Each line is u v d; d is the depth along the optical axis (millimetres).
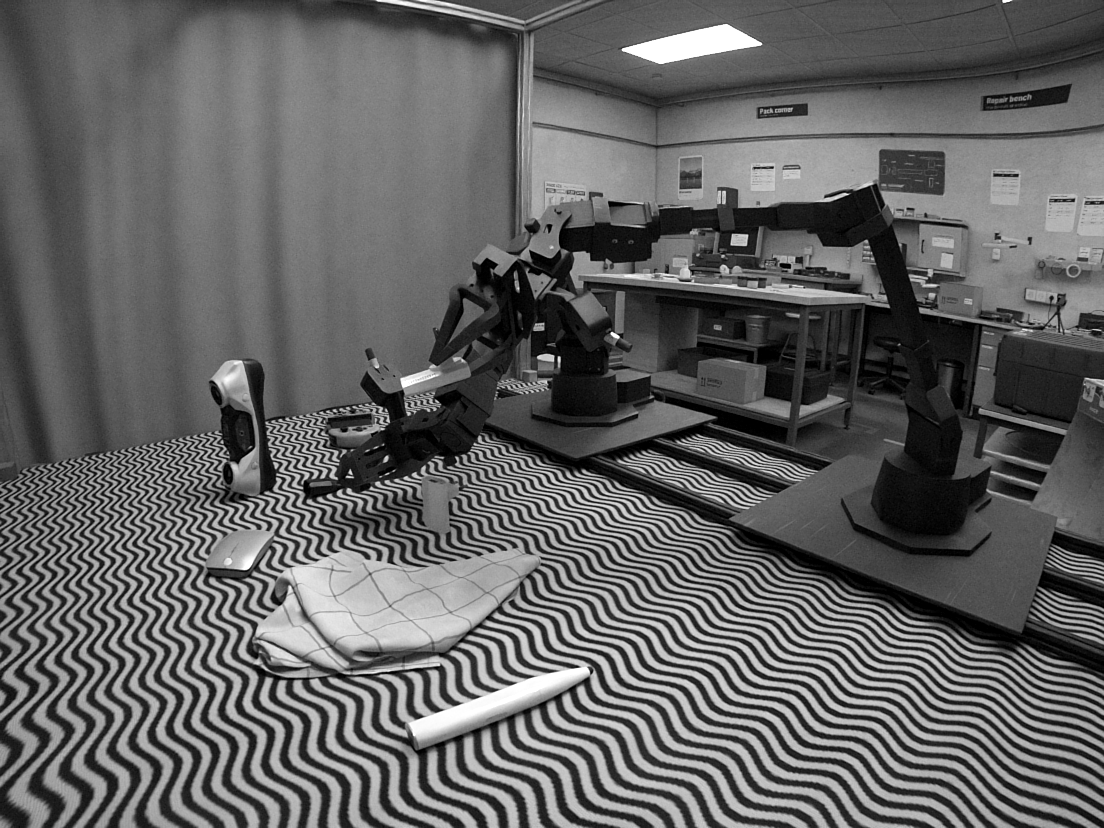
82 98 807
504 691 441
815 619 555
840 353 5414
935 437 640
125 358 979
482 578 616
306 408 1255
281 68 1025
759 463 995
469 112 1337
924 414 653
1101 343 1731
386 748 396
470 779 373
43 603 506
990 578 548
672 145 6408
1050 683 412
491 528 759
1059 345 1619
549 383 1489
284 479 895
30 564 575
